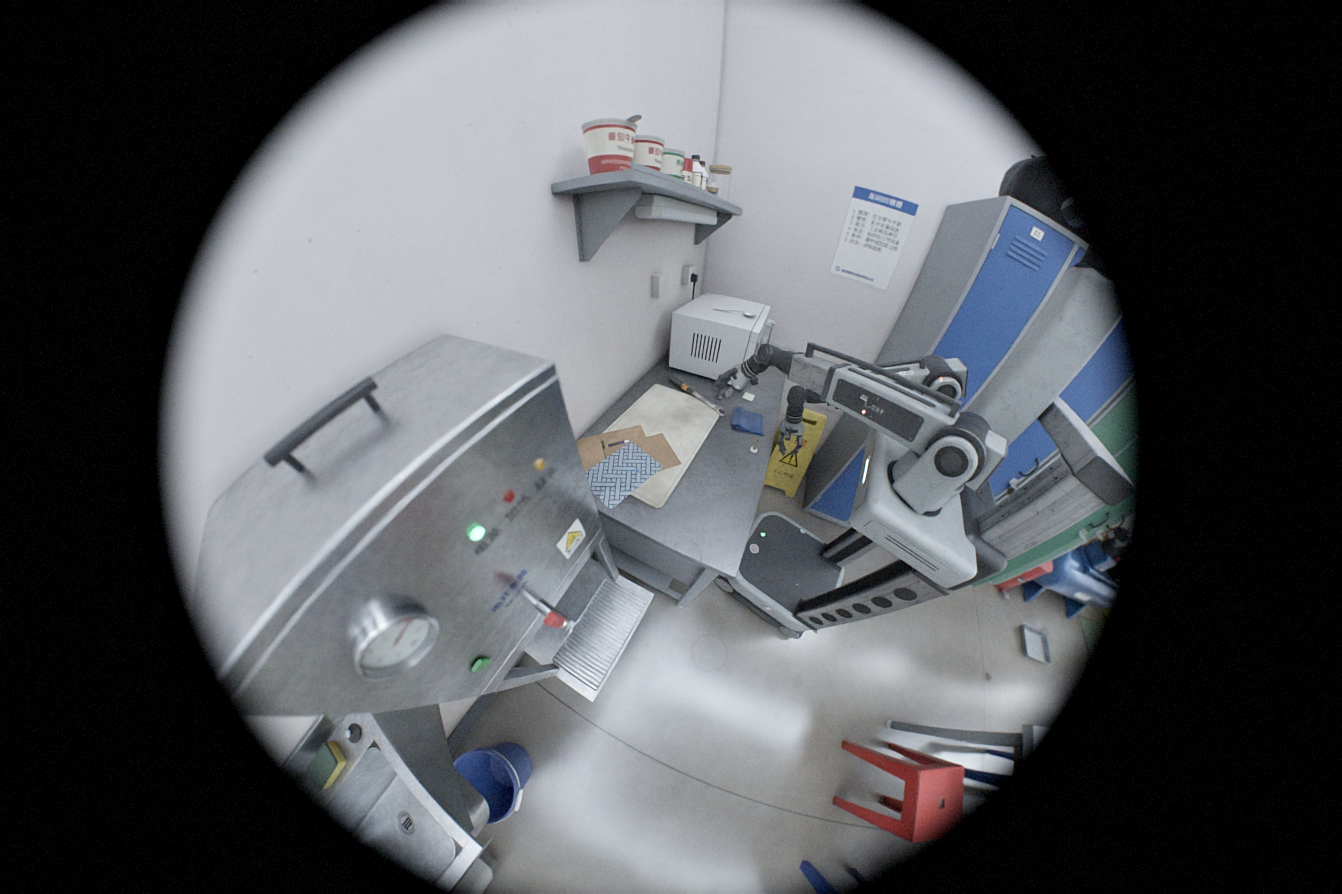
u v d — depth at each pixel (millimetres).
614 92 331
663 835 452
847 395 459
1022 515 214
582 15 160
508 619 323
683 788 596
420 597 176
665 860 373
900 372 516
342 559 109
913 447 353
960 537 302
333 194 124
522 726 744
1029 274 298
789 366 586
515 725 742
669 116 501
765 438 835
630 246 674
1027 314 357
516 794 445
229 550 72
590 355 736
